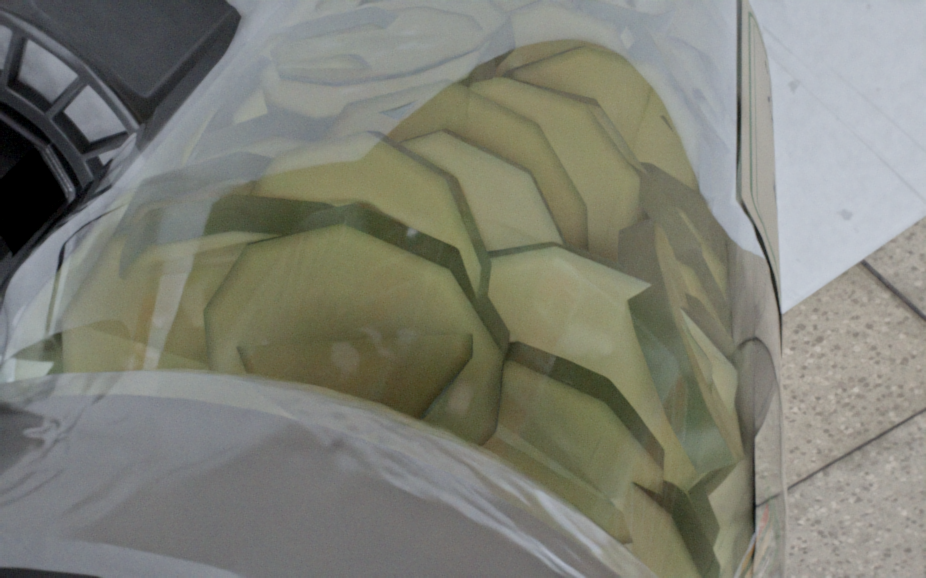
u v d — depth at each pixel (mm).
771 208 138
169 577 61
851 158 201
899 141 197
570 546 71
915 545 1248
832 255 213
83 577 62
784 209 210
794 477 1229
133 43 182
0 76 174
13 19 166
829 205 207
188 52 191
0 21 166
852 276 1071
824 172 204
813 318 1107
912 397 1136
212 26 200
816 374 1145
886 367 1122
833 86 194
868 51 189
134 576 61
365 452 69
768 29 191
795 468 1221
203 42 195
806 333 1119
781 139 202
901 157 199
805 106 197
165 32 190
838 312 1097
